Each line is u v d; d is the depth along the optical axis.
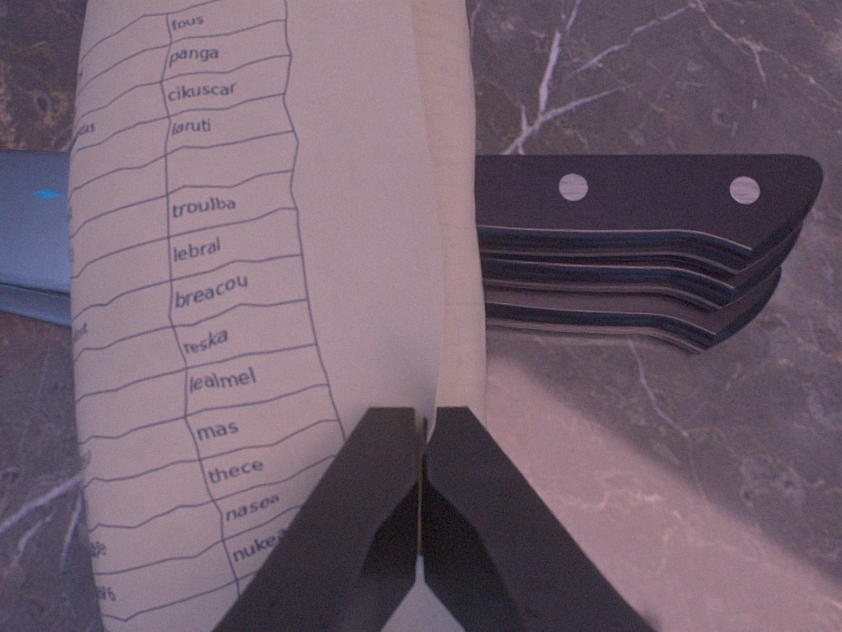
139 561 0.142
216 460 0.138
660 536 0.201
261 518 0.143
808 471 0.204
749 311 0.199
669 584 0.198
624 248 0.175
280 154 0.143
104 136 0.154
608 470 0.206
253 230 0.140
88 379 0.148
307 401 0.139
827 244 0.220
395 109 0.142
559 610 0.097
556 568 0.103
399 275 0.133
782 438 0.206
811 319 0.214
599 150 0.230
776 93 0.232
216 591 0.142
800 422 0.207
